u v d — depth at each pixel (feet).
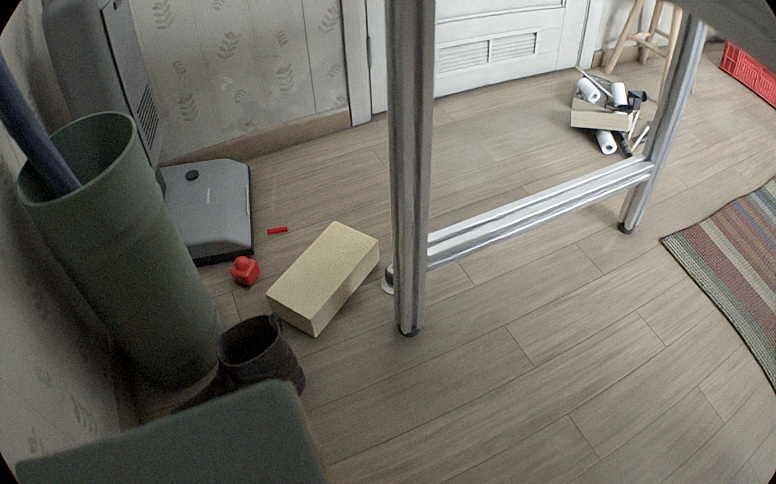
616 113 4.128
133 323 2.242
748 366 2.687
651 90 5.164
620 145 4.322
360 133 4.500
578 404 2.650
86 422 1.907
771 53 0.474
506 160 4.190
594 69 5.452
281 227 3.631
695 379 2.682
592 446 2.464
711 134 4.578
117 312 2.156
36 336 1.717
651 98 5.029
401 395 2.743
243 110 3.990
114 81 2.431
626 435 2.486
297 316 2.936
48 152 1.830
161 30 3.164
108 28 2.221
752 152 4.394
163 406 2.670
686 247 3.418
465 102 4.854
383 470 2.438
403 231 2.281
